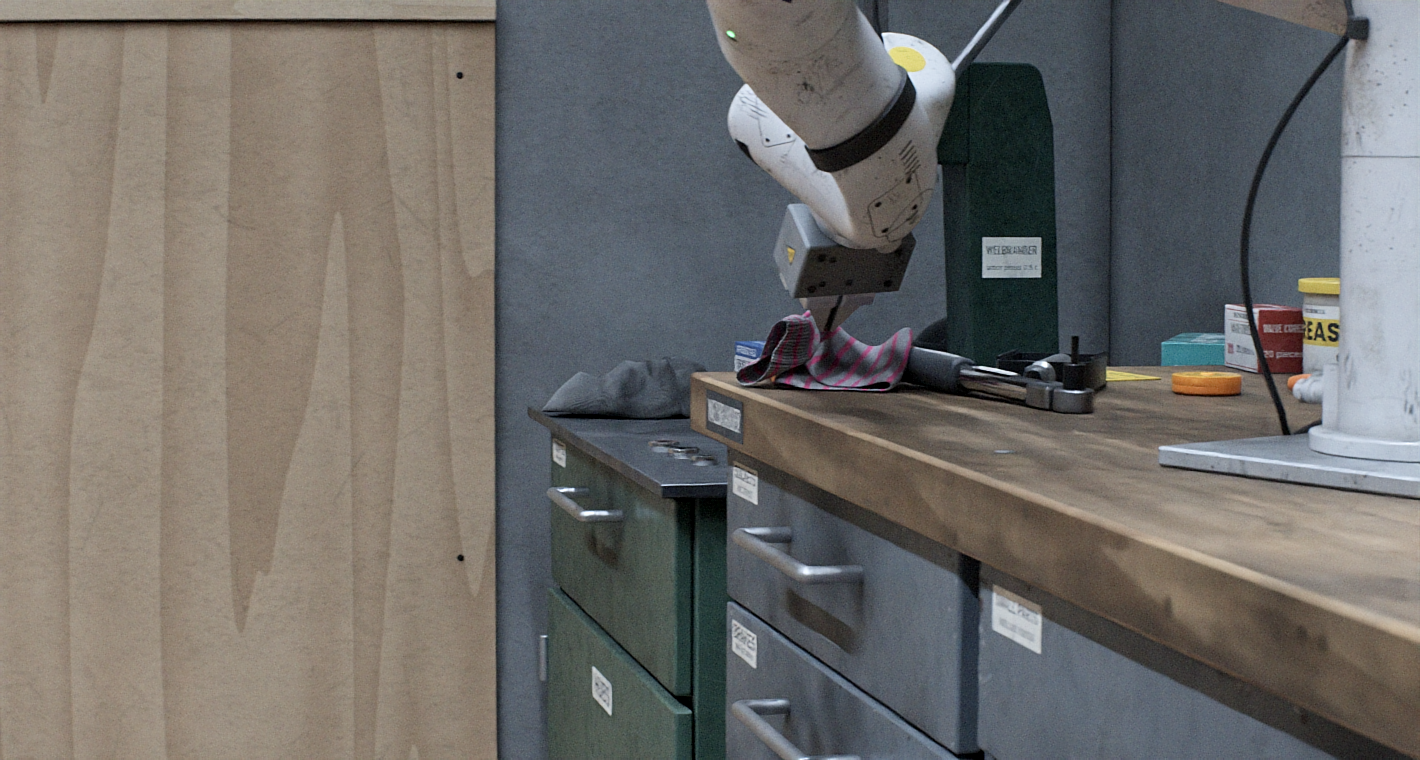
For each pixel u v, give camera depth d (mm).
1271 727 1037
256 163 2871
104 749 2879
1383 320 1320
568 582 2712
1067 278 3094
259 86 2865
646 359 2991
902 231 1663
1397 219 1312
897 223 1648
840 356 1894
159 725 2891
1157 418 1654
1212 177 2804
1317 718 995
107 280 2844
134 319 2854
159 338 2861
